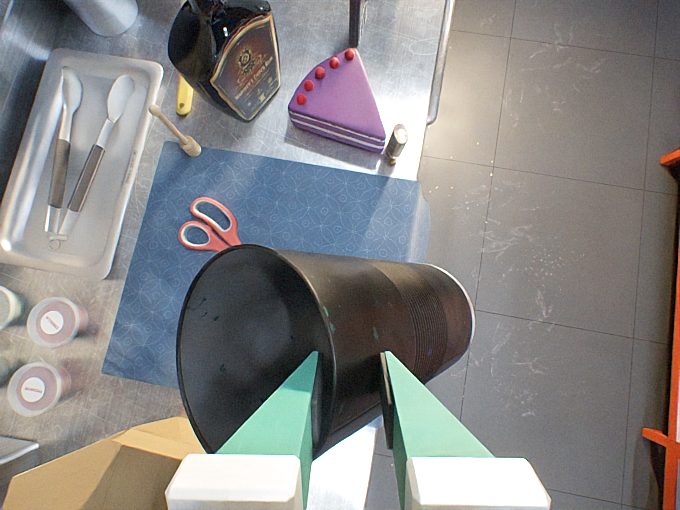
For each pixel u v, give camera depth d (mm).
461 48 1478
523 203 1380
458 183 1399
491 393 1287
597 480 1238
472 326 276
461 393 1290
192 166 487
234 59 380
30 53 488
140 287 466
